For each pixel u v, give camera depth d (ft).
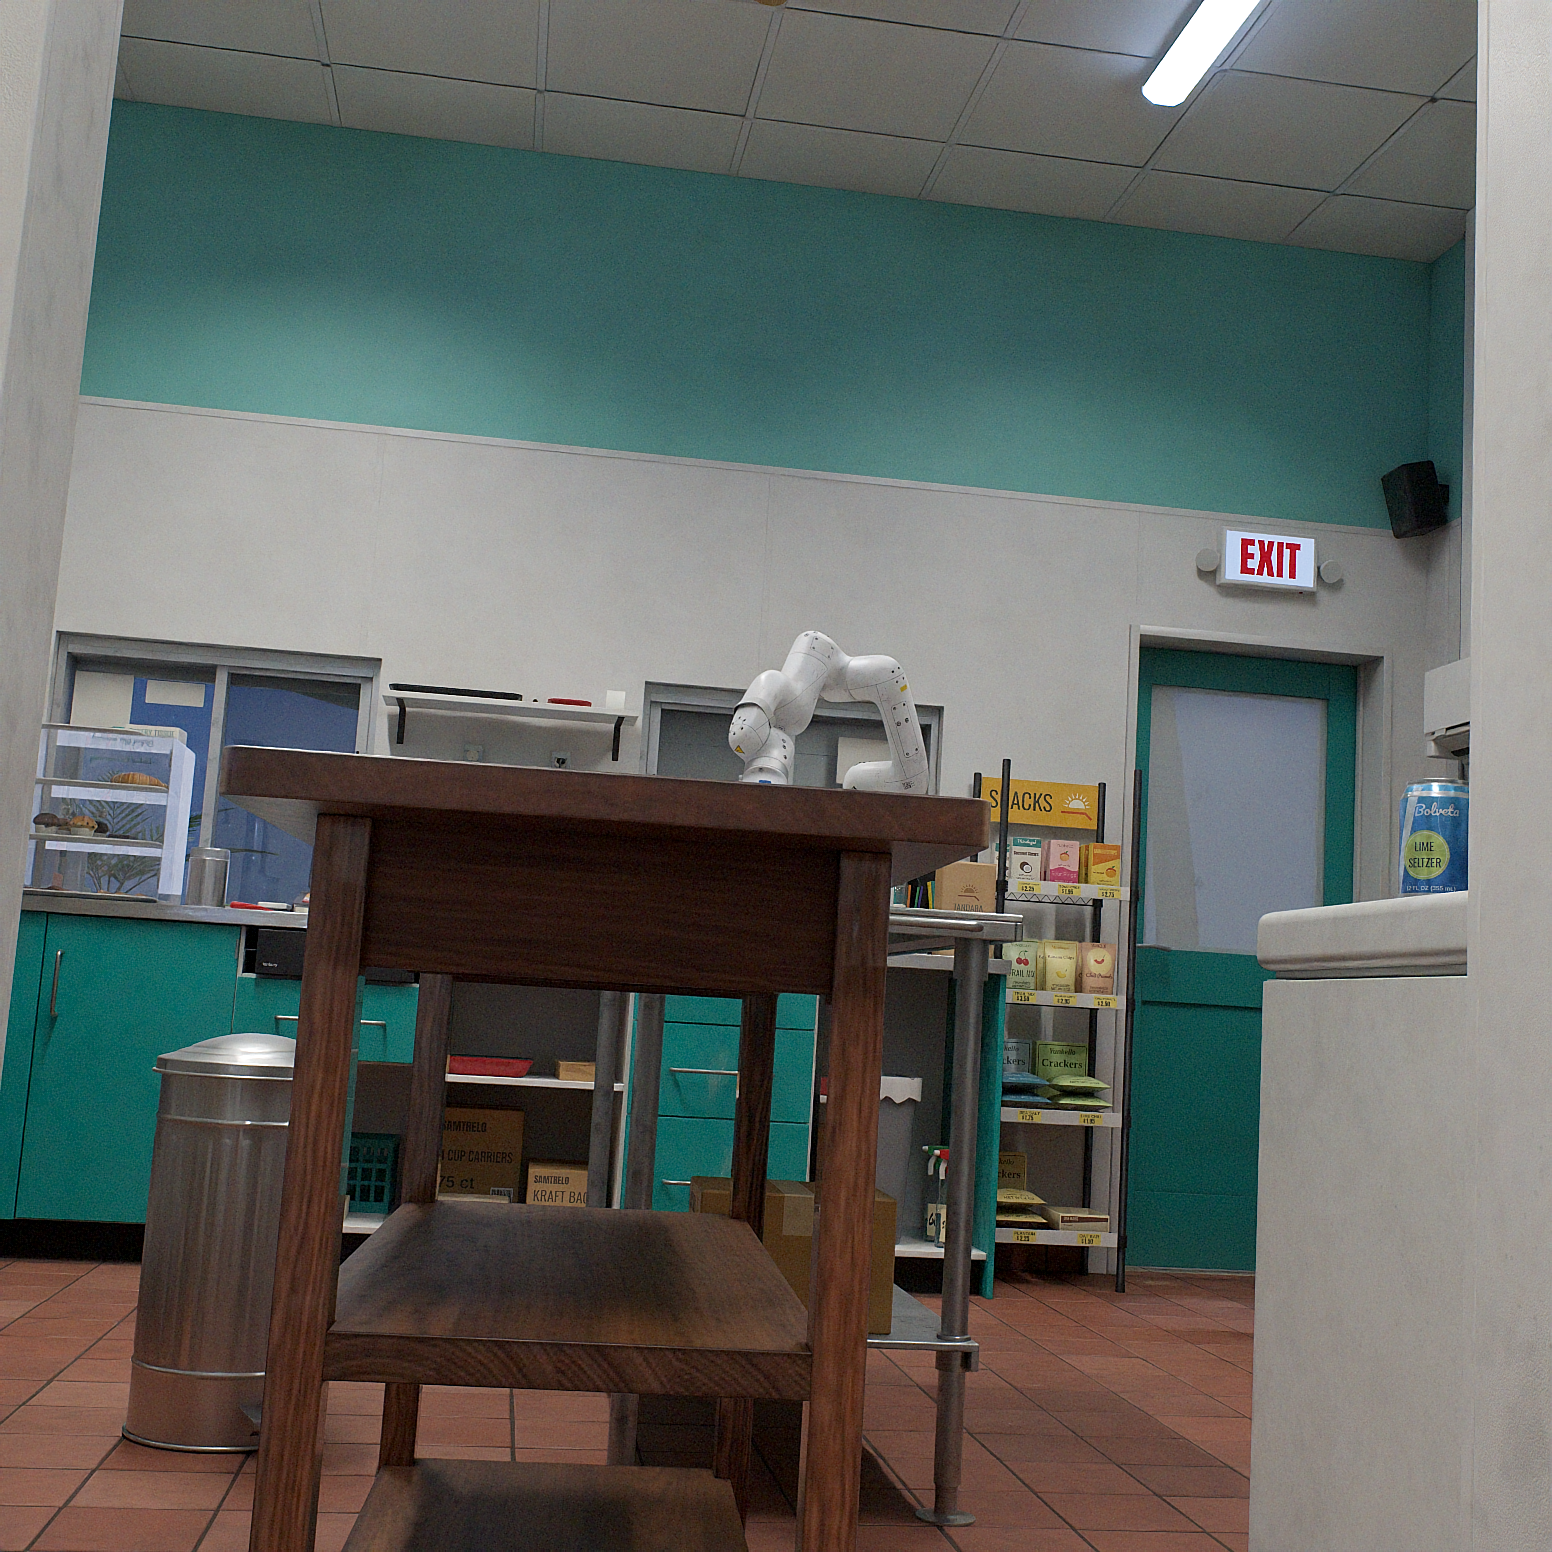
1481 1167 3.711
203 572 18.140
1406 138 17.784
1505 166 3.929
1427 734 18.533
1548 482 3.664
